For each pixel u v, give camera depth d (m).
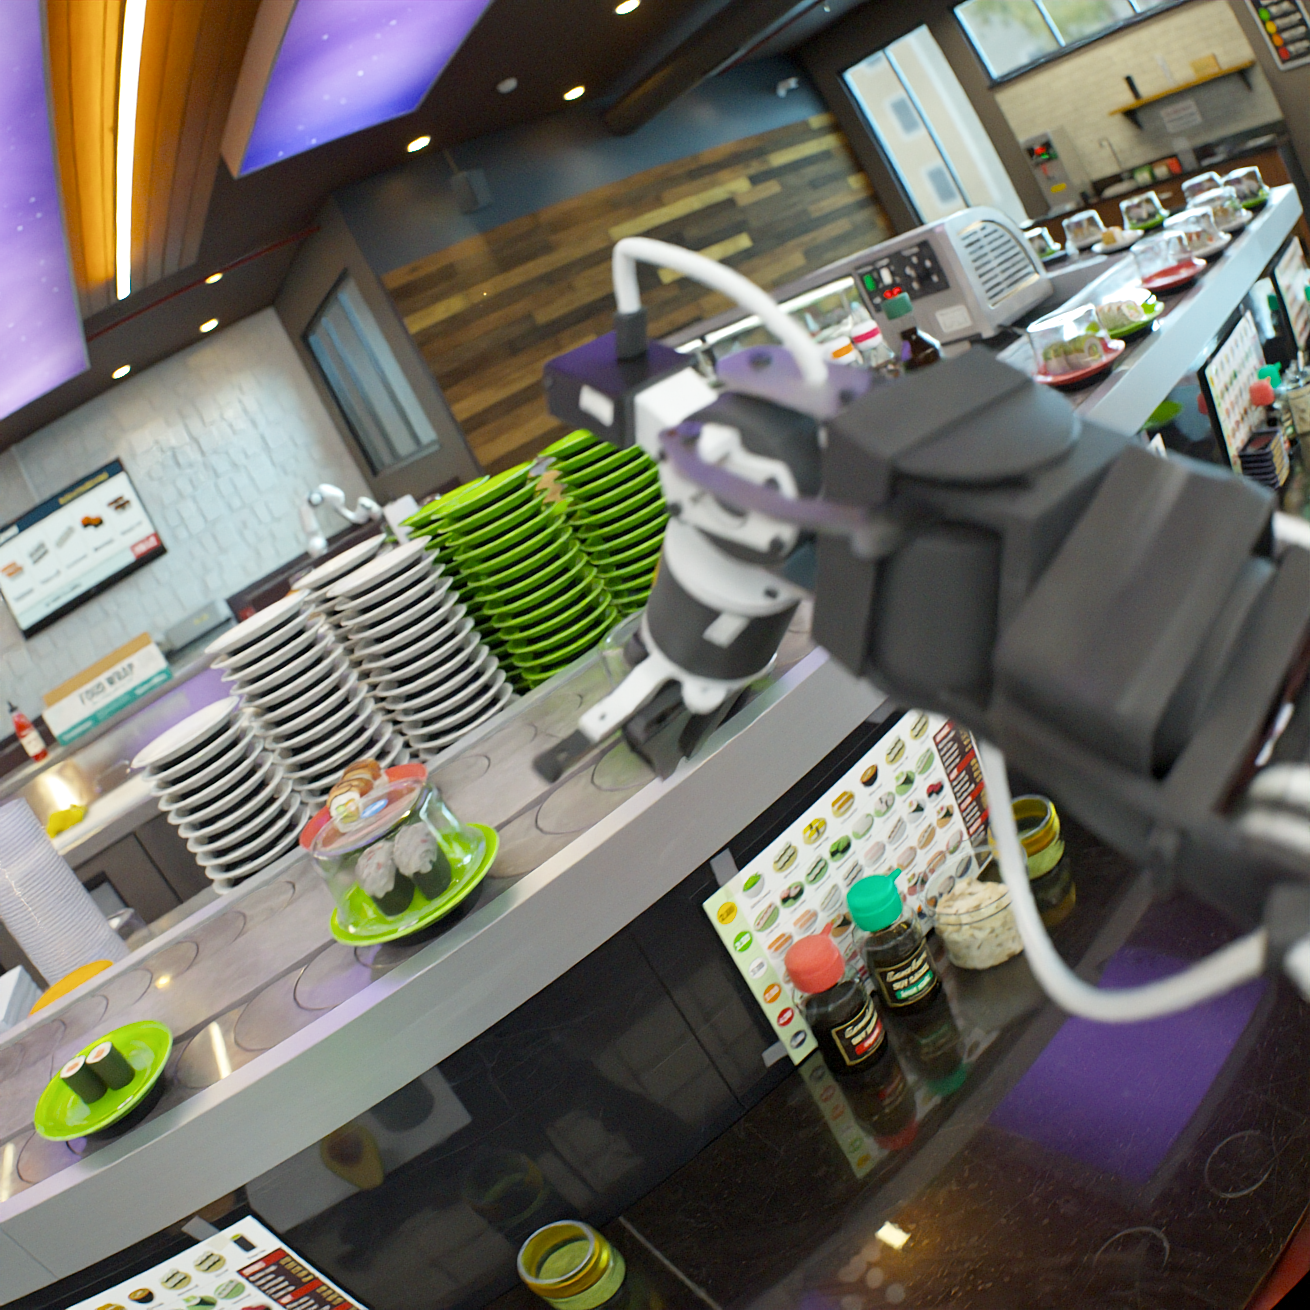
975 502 0.197
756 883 0.718
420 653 1.110
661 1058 0.687
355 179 5.187
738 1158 0.661
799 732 0.727
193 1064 0.587
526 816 0.760
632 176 6.090
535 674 1.179
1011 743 0.197
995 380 0.227
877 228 7.127
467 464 5.620
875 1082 0.669
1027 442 0.201
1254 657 0.157
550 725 0.938
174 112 2.986
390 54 2.947
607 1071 0.665
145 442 6.797
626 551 1.209
